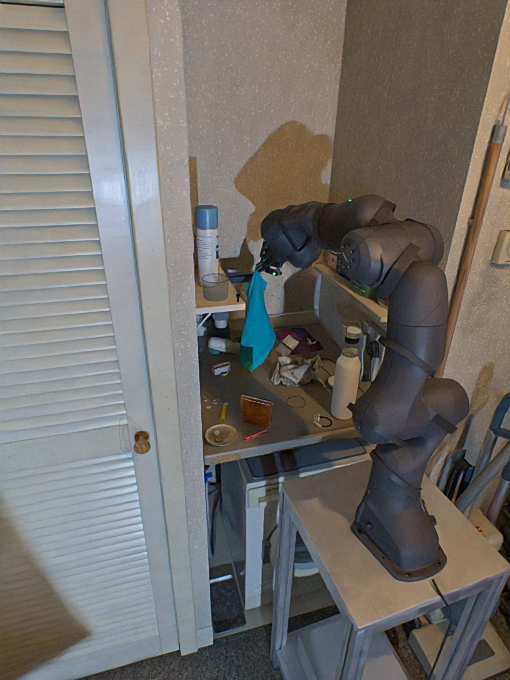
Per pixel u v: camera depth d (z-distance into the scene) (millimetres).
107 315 943
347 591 890
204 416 1361
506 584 1746
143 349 990
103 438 1071
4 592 1228
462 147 1029
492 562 953
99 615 1385
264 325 1554
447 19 1029
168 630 1502
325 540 995
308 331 1904
